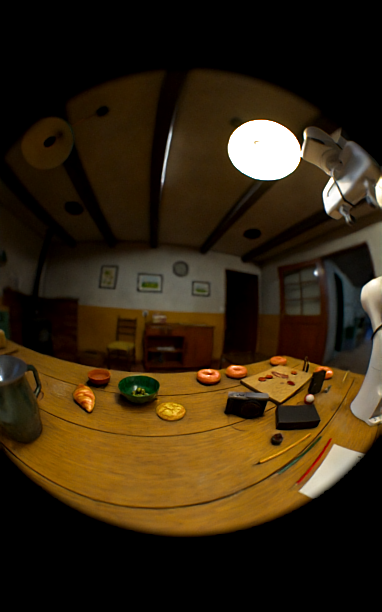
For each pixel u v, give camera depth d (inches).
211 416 10.73
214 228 76.71
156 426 8.90
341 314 78.78
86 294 85.14
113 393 13.09
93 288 86.76
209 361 86.90
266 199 43.80
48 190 25.89
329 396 7.59
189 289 102.82
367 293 5.25
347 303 81.40
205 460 5.03
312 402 7.89
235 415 10.46
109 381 15.75
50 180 21.28
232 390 15.95
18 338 41.85
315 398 8.77
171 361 91.52
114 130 13.22
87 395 9.69
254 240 83.63
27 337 43.50
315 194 27.51
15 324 40.39
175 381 18.94
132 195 48.20
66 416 6.19
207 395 15.08
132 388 14.39
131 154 25.54
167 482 2.88
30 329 44.94
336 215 4.69
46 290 75.35
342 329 75.23
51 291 76.83
